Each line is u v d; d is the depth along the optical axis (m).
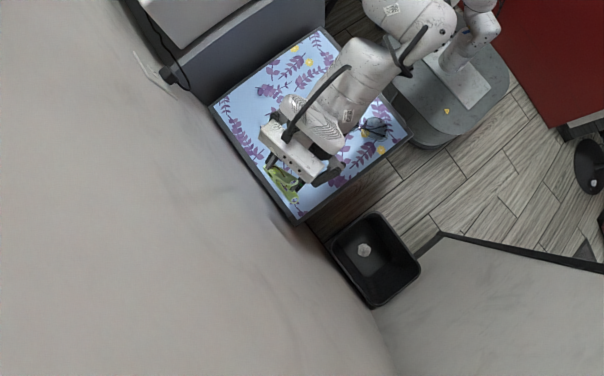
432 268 1.034
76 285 0.096
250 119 0.773
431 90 1.043
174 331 0.137
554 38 0.947
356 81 0.335
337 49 0.783
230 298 0.222
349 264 1.189
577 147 1.323
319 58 0.779
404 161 1.334
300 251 0.661
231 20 0.634
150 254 0.165
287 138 0.364
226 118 0.774
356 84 0.338
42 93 0.135
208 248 0.249
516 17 1.065
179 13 0.515
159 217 0.205
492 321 0.556
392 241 1.135
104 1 0.423
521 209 1.326
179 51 0.631
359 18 1.359
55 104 0.146
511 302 0.560
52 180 0.115
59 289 0.086
